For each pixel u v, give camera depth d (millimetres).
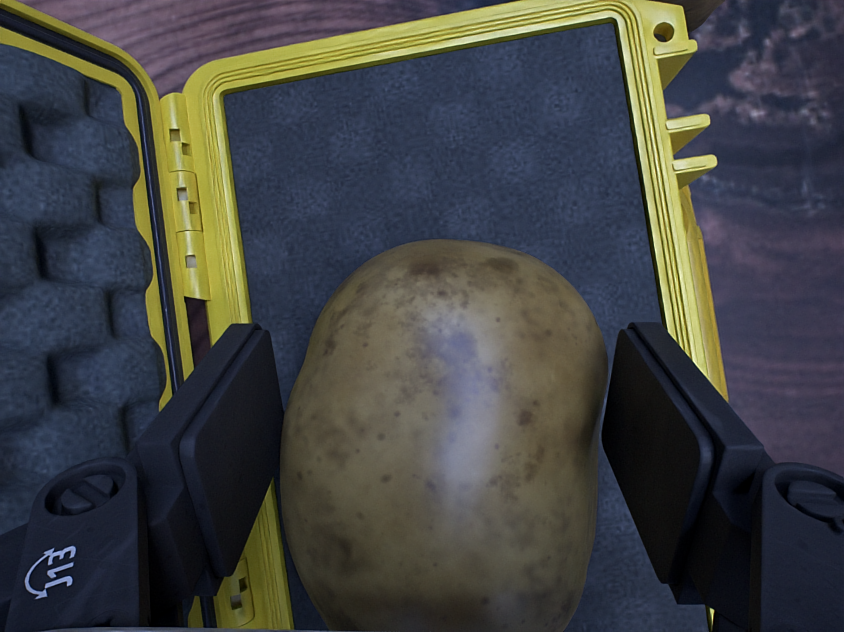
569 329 106
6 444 115
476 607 88
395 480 92
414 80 157
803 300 207
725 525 68
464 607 87
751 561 60
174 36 232
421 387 97
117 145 141
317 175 159
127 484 68
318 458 97
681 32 149
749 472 70
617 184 151
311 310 158
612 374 108
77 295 126
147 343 142
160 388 143
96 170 136
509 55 154
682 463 76
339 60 157
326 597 97
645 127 148
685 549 78
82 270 134
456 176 155
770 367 207
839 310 205
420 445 93
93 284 132
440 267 106
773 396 207
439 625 88
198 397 81
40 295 120
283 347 159
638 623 148
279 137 160
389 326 101
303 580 104
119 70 148
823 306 206
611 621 148
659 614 147
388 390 98
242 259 160
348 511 94
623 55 149
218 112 160
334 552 95
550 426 97
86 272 134
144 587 57
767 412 207
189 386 84
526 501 92
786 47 209
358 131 158
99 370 133
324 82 159
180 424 75
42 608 52
